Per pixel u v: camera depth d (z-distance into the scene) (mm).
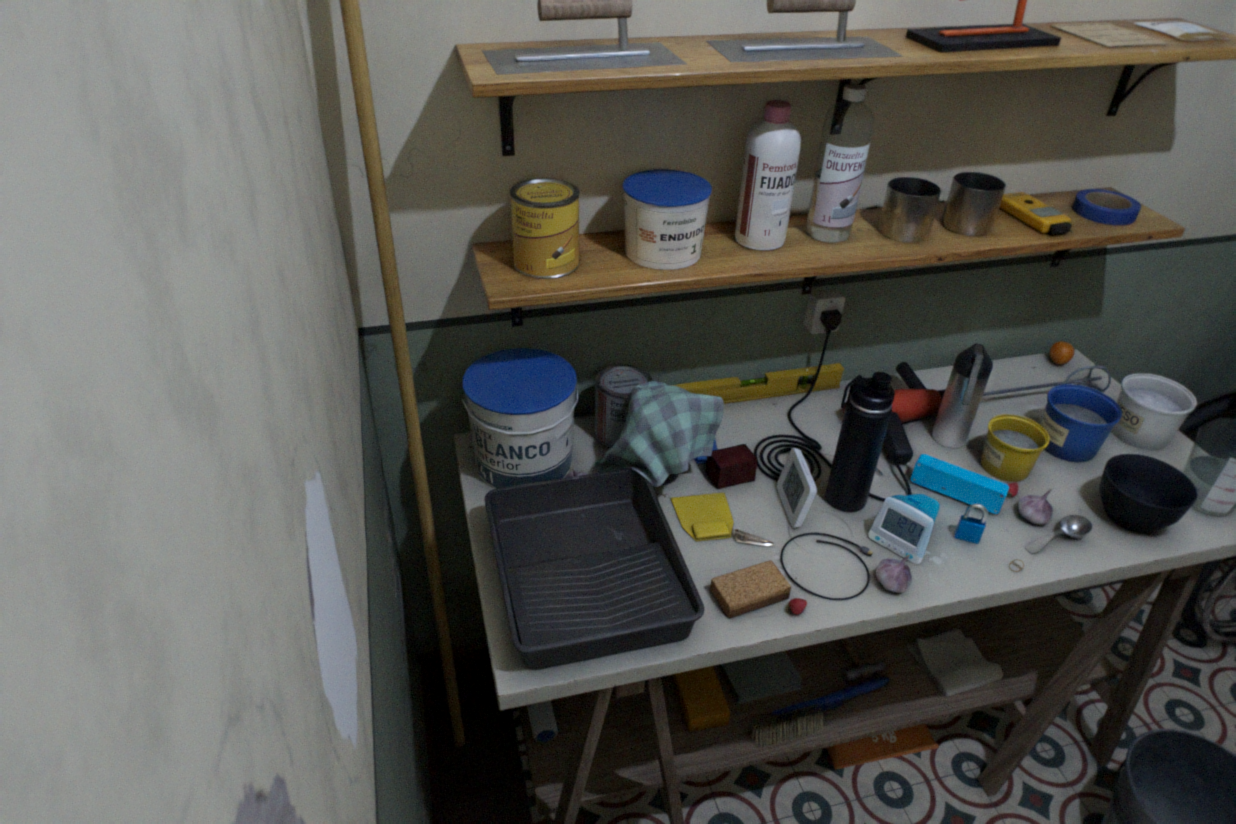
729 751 1686
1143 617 2317
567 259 1339
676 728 1724
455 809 1836
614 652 1226
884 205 1491
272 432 549
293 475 606
